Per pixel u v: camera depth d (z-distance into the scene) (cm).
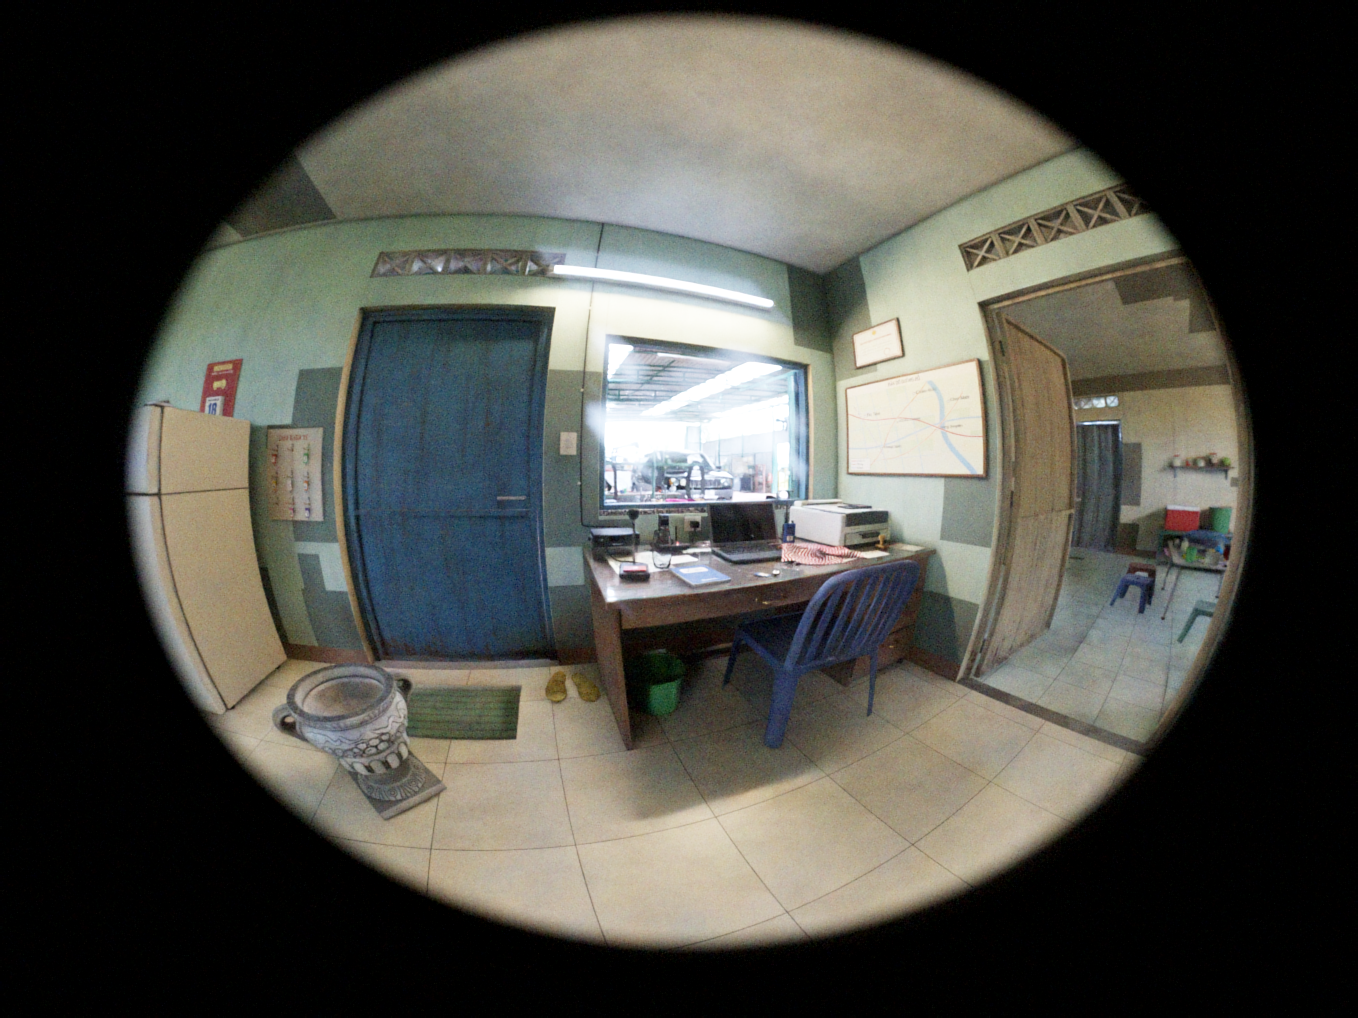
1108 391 271.3
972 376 123.4
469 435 145.2
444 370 138.4
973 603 122.5
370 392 125.1
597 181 114.8
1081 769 42.2
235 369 83.6
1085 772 40.0
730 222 152.2
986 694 105.2
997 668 123.0
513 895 27.3
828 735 100.6
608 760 89.0
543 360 152.9
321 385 107.5
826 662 100.2
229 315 75.7
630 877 39.7
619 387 1130.8
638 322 161.8
